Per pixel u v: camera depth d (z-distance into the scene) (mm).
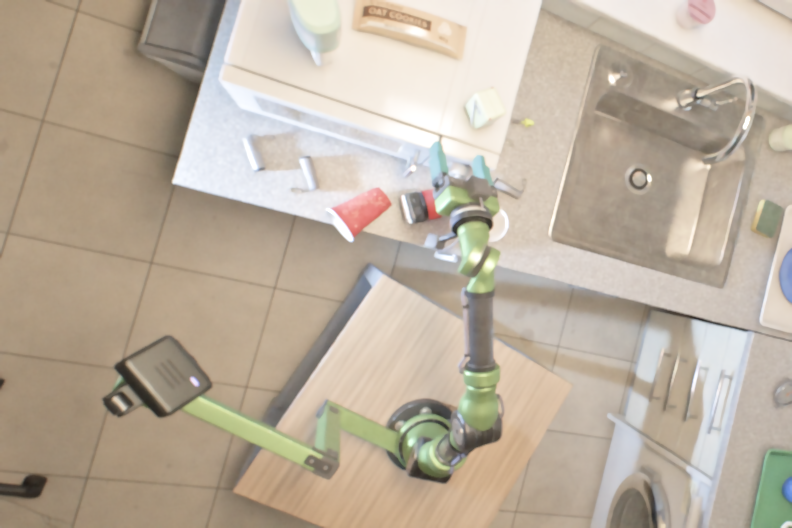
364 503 1523
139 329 1953
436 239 1095
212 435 2052
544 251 1577
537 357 2519
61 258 1862
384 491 1542
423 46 1159
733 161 1870
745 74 1551
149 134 1938
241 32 1051
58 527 1893
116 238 1916
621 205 1845
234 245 2050
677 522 2085
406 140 1175
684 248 1946
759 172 1849
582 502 2638
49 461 1876
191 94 1978
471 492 1635
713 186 1930
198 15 1603
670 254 1925
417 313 1553
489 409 1102
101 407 1922
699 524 1969
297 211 1335
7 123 1795
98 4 1868
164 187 1961
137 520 1977
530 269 1564
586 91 1598
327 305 2178
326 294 2175
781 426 1937
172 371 853
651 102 1681
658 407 2329
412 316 1548
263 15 1063
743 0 1537
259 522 2124
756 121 1832
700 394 2109
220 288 2040
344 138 1325
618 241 1847
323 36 893
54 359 1868
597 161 1805
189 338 2010
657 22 1439
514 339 2474
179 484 2020
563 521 2606
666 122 1774
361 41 1130
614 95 1662
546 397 1711
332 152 1358
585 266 1627
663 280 1729
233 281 2054
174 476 2013
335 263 2182
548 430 2556
